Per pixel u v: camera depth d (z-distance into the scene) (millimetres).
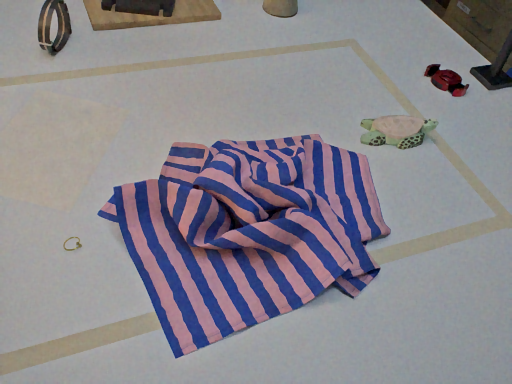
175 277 600
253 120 820
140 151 742
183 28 977
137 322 564
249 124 812
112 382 518
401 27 1085
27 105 778
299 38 1005
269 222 606
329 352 568
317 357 563
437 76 947
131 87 838
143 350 544
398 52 1015
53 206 656
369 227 681
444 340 596
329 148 760
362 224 682
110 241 631
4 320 547
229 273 620
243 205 619
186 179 690
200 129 790
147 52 910
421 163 800
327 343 575
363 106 881
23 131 740
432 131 857
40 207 653
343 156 763
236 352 555
